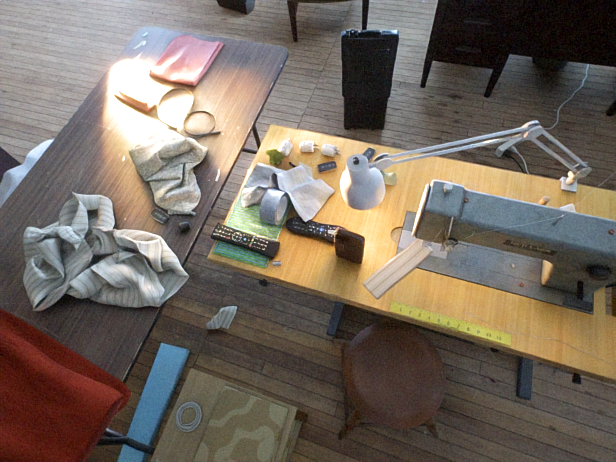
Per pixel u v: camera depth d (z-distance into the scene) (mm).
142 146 1421
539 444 1530
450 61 2248
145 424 1660
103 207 1314
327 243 1189
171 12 3115
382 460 1554
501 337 1012
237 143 1445
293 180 1291
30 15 3281
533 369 1655
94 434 980
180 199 1330
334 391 1689
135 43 1785
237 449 1193
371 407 1231
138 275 1179
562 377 1631
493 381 1647
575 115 2255
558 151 2152
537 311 1036
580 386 1610
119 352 1119
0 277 1274
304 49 2754
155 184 1381
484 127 2279
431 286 1095
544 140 2195
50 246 1204
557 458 1504
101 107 1607
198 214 1314
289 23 2907
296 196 1258
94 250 1221
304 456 1587
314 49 2744
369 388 1254
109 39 3026
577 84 2361
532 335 1009
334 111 2452
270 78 1592
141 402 1703
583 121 2230
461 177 1253
